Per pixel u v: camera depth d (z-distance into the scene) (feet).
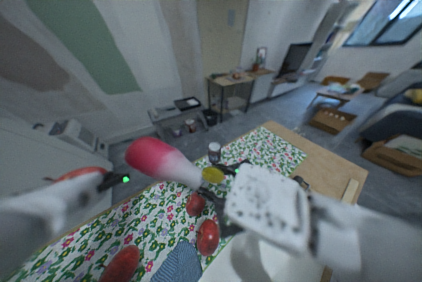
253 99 8.373
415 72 9.234
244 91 8.547
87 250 1.115
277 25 7.304
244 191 0.565
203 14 4.694
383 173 4.783
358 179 1.736
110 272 0.876
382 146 4.785
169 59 4.844
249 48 7.001
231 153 2.000
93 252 1.107
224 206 0.640
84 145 3.924
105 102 4.479
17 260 0.314
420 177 4.756
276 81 9.050
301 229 0.426
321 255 0.396
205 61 5.796
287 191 0.525
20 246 0.312
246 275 1.016
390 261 0.339
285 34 8.189
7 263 0.295
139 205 1.366
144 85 4.857
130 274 0.926
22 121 3.750
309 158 1.986
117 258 0.928
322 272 1.064
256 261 1.073
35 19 3.054
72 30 3.325
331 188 1.610
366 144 5.998
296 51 8.741
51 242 1.173
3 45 3.064
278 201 0.499
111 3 3.412
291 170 1.787
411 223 3.631
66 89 3.819
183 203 1.387
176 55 4.909
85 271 1.036
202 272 1.015
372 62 11.275
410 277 0.324
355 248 0.362
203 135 6.111
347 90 7.791
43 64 3.399
